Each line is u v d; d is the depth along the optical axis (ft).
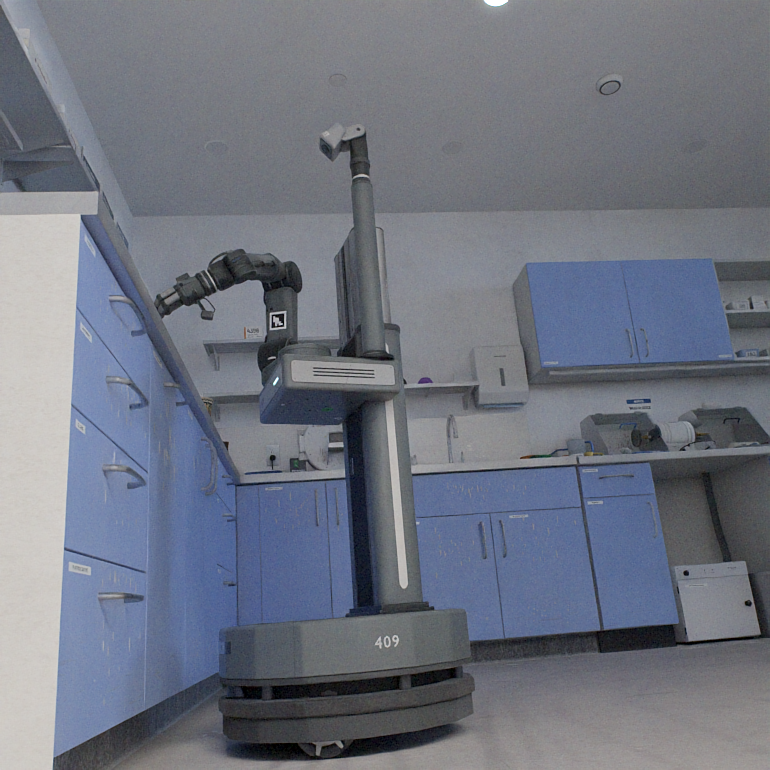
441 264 14.425
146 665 4.549
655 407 13.967
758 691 5.594
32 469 3.203
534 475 11.186
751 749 3.626
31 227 3.543
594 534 11.064
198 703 7.955
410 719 4.289
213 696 8.927
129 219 13.778
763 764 3.302
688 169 13.975
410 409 13.461
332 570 10.462
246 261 5.590
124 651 4.038
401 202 14.313
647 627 10.954
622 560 10.988
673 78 11.468
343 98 11.327
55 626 3.023
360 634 4.320
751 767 3.266
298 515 10.644
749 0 10.060
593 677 7.557
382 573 5.013
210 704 7.994
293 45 10.210
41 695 2.942
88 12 9.408
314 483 10.810
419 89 11.264
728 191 14.863
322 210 14.371
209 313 5.460
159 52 10.146
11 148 6.561
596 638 10.947
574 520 11.036
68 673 3.108
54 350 3.372
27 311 3.415
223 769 4.227
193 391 6.501
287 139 12.181
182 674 5.762
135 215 14.029
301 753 4.539
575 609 10.642
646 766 3.448
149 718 5.609
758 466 12.035
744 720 4.428
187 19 9.636
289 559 10.448
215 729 5.954
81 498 3.397
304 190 13.657
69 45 9.904
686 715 4.776
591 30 10.368
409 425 13.352
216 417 13.028
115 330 4.167
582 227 15.009
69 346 3.385
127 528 4.231
